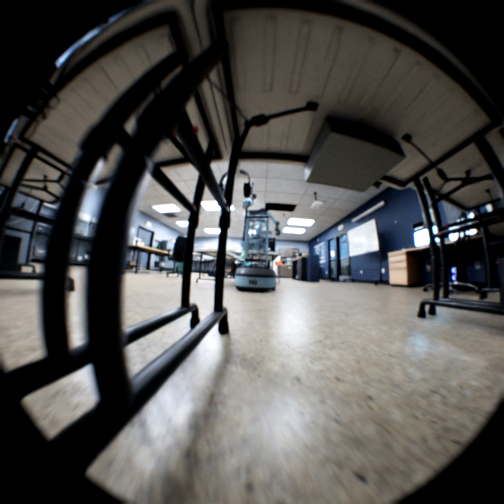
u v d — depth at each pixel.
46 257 0.058
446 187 0.466
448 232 0.321
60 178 0.298
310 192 3.479
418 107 0.180
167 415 0.108
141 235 4.890
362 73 0.166
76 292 0.464
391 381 0.156
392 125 0.279
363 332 0.401
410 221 2.033
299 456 0.073
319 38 0.115
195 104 0.301
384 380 0.164
